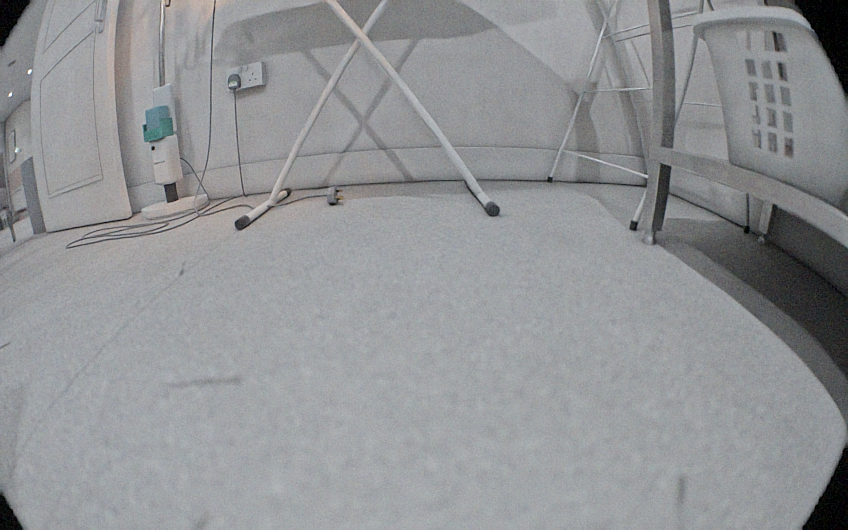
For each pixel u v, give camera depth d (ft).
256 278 1.696
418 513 0.604
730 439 0.588
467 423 0.836
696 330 1.068
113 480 0.550
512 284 1.531
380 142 3.759
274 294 1.529
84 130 3.010
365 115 3.623
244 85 3.295
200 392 0.923
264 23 3.078
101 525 0.408
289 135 3.692
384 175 3.872
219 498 0.596
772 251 1.772
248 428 0.812
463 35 3.222
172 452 0.693
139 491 0.550
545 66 3.342
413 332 1.231
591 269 1.635
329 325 1.287
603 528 0.501
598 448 0.701
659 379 0.877
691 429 0.671
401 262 1.806
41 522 0.268
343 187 3.824
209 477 0.646
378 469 0.714
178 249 2.223
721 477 0.498
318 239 2.205
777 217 1.823
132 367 0.996
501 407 0.877
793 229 1.624
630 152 3.734
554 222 2.370
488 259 1.798
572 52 3.242
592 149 3.747
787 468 0.388
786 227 1.715
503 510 0.593
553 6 2.999
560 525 0.534
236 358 1.094
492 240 2.057
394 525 0.578
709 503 0.451
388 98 3.544
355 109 3.590
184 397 0.894
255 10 2.990
